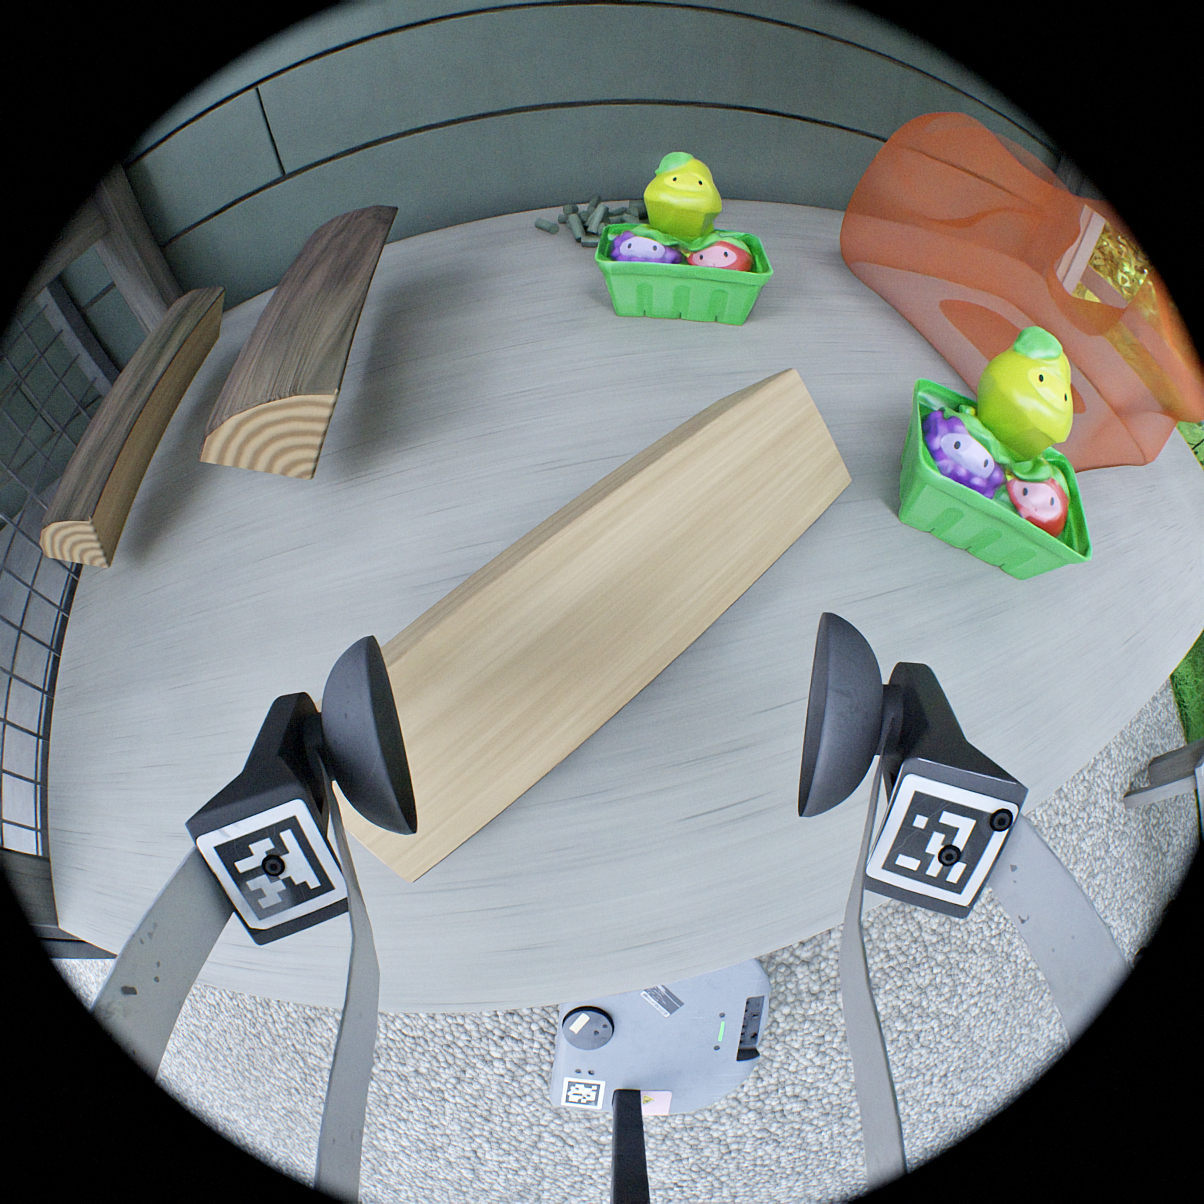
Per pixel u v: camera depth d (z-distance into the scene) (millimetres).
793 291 319
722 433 171
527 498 227
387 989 131
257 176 282
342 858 51
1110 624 179
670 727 176
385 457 246
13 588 342
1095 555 201
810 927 138
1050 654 176
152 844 150
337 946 138
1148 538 206
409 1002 129
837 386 261
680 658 188
